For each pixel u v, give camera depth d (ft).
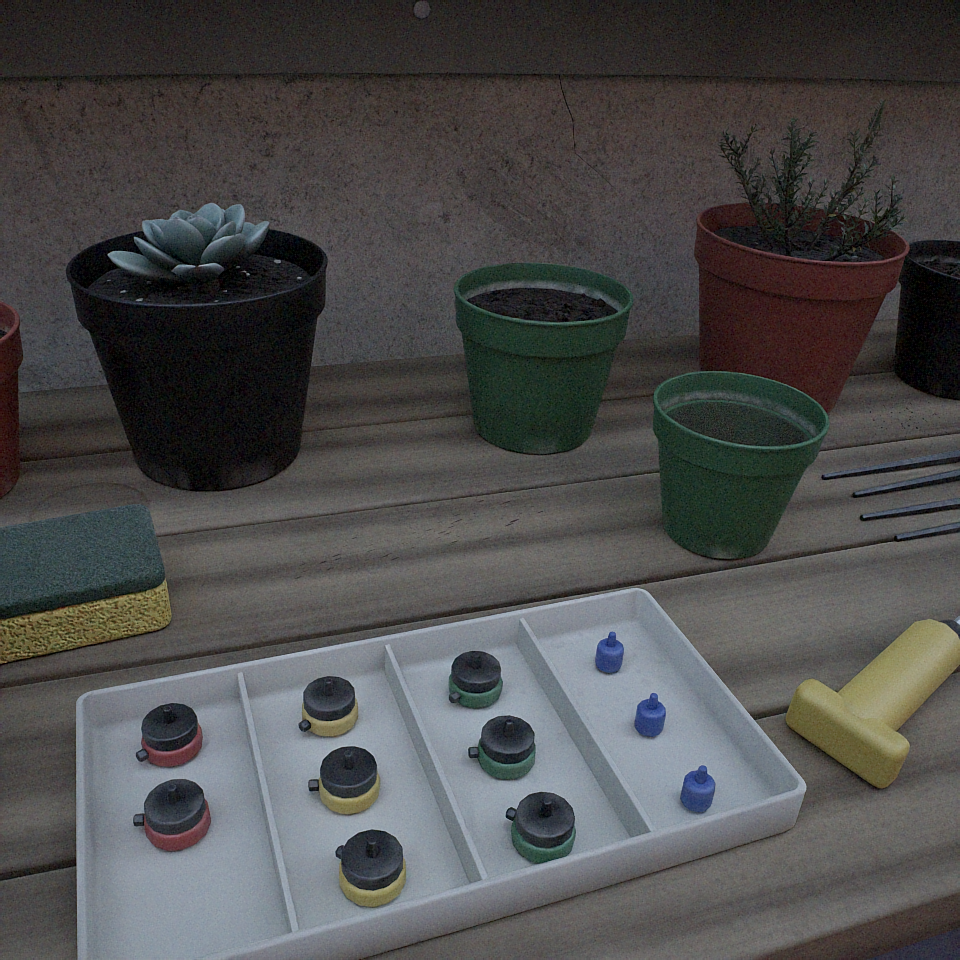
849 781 1.224
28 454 1.858
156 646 1.391
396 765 1.205
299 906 1.022
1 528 1.450
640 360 2.403
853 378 2.373
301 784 1.170
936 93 2.513
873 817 1.174
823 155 2.499
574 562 1.626
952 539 1.744
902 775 1.236
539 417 1.886
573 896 1.056
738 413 1.744
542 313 1.915
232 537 1.644
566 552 1.651
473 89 2.128
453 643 1.371
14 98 1.858
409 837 1.109
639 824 1.093
